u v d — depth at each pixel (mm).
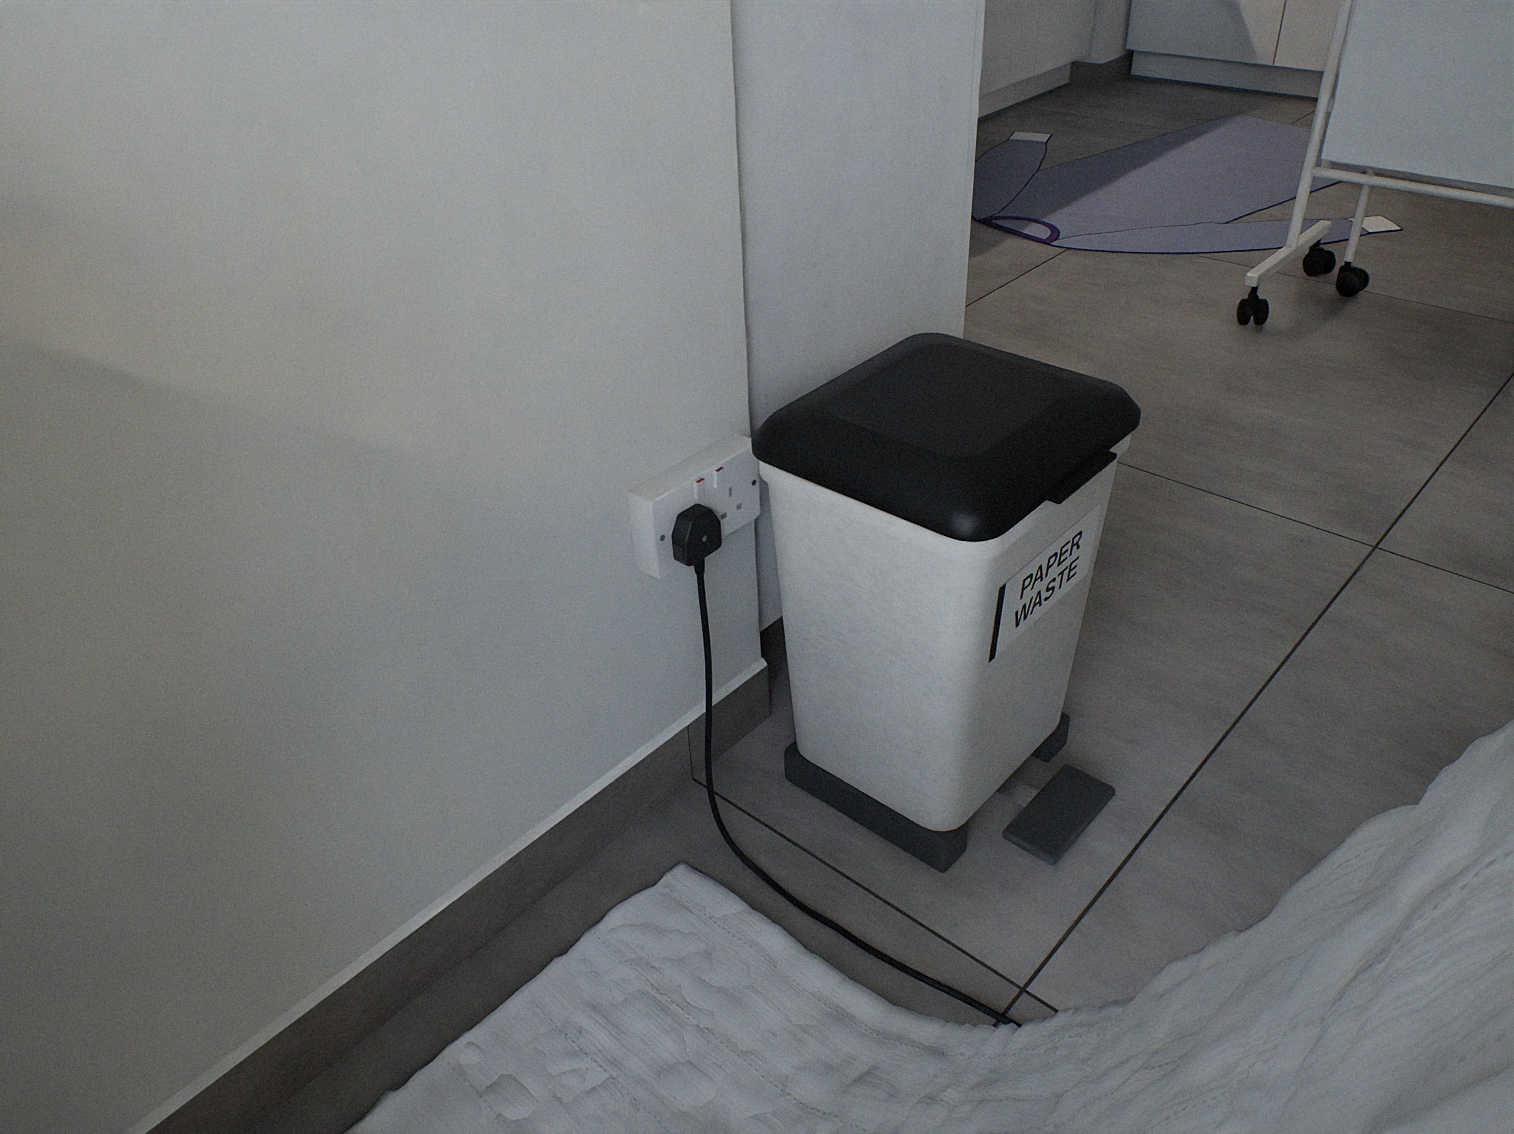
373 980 1040
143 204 676
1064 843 1170
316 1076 1029
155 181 676
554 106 864
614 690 1165
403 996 1078
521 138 853
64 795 768
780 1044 1024
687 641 1228
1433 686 1392
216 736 839
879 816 1213
